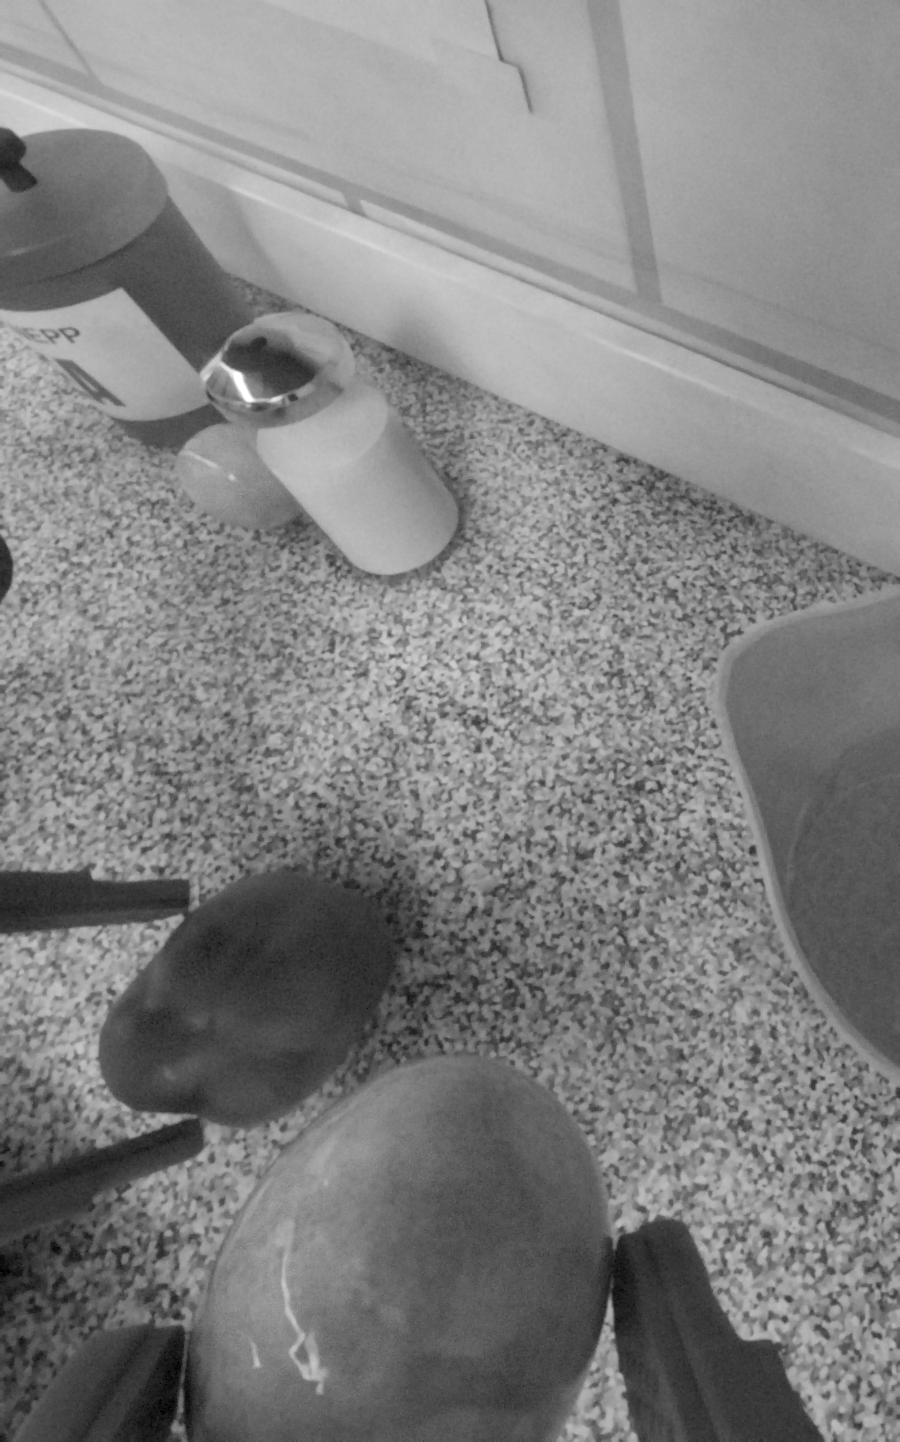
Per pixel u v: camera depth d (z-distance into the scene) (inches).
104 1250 8.39
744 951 11.67
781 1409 2.91
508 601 14.20
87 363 12.50
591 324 13.55
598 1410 8.46
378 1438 2.71
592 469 16.07
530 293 13.77
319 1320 2.87
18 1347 7.74
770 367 13.42
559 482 15.78
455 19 9.77
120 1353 2.85
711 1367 3.10
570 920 11.51
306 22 10.99
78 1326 7.96
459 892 11.45
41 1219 6.29
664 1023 10.96
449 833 11.88
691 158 10.34
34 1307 7.97
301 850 11.35
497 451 15.97
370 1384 2.78
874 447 12.94
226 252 16.74
